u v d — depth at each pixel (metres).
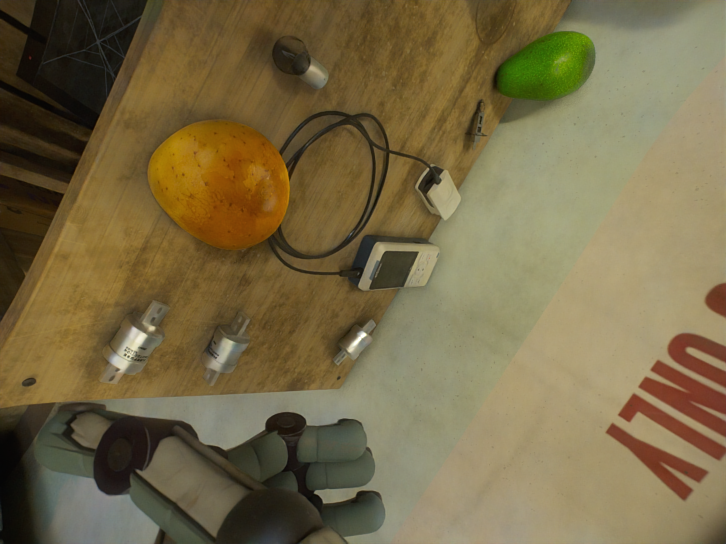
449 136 0.456
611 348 0.411
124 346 0.279
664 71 0.432
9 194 0.634
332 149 0.351
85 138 0.821
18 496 0.993
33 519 0.938
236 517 0.079
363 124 0.361
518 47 0.462
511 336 0.465
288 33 0.275
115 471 0.094
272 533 0.076
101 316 0.282
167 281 0.304
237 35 0.254
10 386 0.265
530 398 0.443
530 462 0.431
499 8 0.408
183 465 0.092
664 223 0.406
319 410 0.586
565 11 0.499
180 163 0.225
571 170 0.462
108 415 0.110
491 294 0.485
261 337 0.405
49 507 0.921
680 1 0.441
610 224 0.431
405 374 0.525
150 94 0.237
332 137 0.344
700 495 0.363
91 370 0.296
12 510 0.988
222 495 0.086
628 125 0.439
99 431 0.104
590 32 0.478
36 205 0.644
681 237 0.397
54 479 0.939
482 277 0.494
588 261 0.436
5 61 0.718
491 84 0.462
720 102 0.405
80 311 0.270
